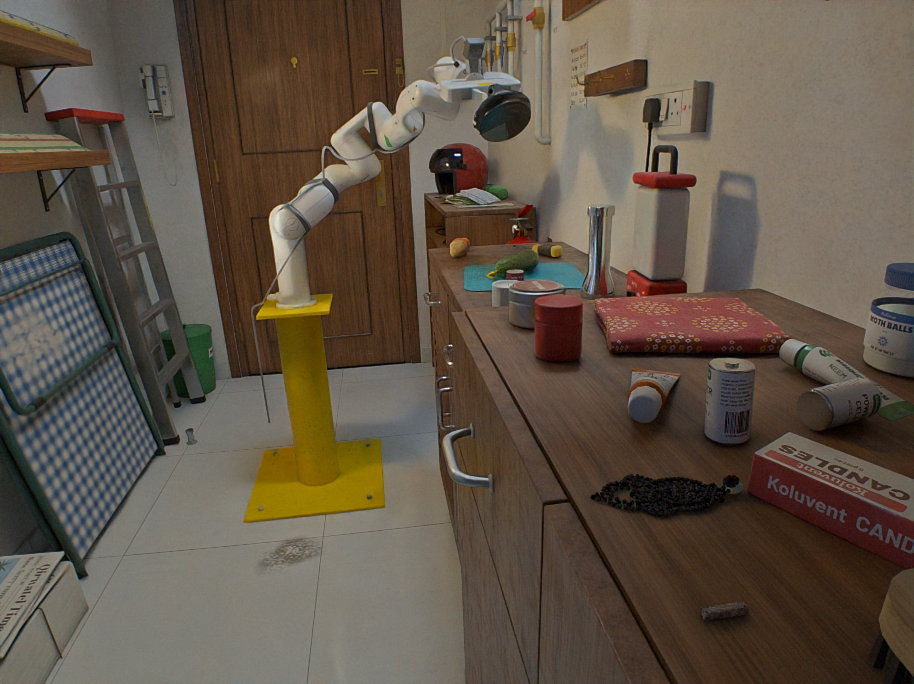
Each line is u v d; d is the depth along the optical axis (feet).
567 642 1.077
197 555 5.376
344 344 9.810
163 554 5.392
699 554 1.006
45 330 5.392
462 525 2.797
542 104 6.032
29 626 3.885
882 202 2.005
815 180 2.329
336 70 8.416
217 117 8.384
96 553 5.406
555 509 1.169
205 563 5.266
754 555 0.995
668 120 3.304
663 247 2.941
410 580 5.006
